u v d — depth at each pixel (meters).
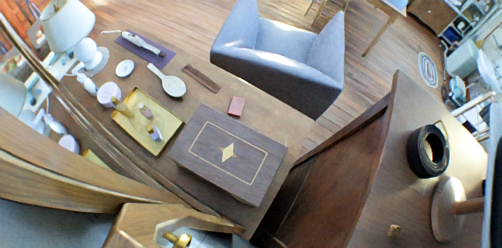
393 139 0.297
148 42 0.833
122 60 0.793
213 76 0.801
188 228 0.547
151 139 0.678
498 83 1.320
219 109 0.753
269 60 0.997
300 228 0.505
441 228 0.228
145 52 0.811
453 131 0.323
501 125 0.165
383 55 2.136
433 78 2.153
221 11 2.090
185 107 0.742
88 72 0.756
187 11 2.055
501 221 0.101
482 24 1.760
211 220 0.344
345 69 1.962
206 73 0.803
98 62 0.764
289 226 0.595
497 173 0.133
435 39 2.579
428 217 0.251
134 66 0.786
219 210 0.627
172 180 0.645
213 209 0.578
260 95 0.790
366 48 2.131
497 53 1.396
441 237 0.224
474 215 0.254
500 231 0.098
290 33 1.390
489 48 1.584
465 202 0.214
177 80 0.746
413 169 0.275
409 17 2.655
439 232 0.227
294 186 0.850
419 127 0.291
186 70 0.796
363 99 1.854
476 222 0.247
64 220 0.155
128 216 0.113
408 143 0.290
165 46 0.836
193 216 0.283
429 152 0.297
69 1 0.457
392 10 1.431
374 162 0.297
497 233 0.102
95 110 0.698
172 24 1.965
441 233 0.225
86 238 0.162
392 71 2.059
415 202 0.260
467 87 1.981
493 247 0.102
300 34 1.411
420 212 0.254
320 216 0.441
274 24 1.424
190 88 0.772
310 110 1.228
